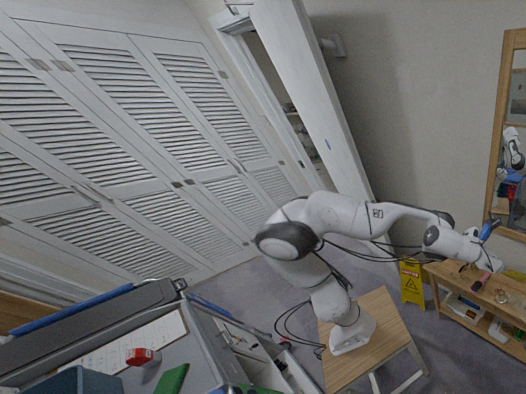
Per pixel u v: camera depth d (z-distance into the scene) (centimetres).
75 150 129.7
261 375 96.7
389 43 79.8
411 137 103.5
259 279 208.6
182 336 74.4
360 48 88.3
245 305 183.3
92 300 82.3
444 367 144.6
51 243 133.9
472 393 132.4
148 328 76.5
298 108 133.3
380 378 138.4
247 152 198.6
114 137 138.9
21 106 113.6
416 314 178.7
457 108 80.6
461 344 158.0
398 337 87.6
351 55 93.1
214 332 82.9
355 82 101.7
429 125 93.0
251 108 188.8
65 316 78.1
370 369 78.6
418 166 113.9
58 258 137.5
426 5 65.3
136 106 141.7
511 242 110.0
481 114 76.9
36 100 116.0
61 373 55.4
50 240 133.2
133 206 155.2
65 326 73.0
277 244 38.1
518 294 105.3
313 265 54.1
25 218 124.5
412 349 94.0
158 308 80.1
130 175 149.3
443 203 121.7
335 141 116.9
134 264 165.6
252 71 160.4
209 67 162.1
